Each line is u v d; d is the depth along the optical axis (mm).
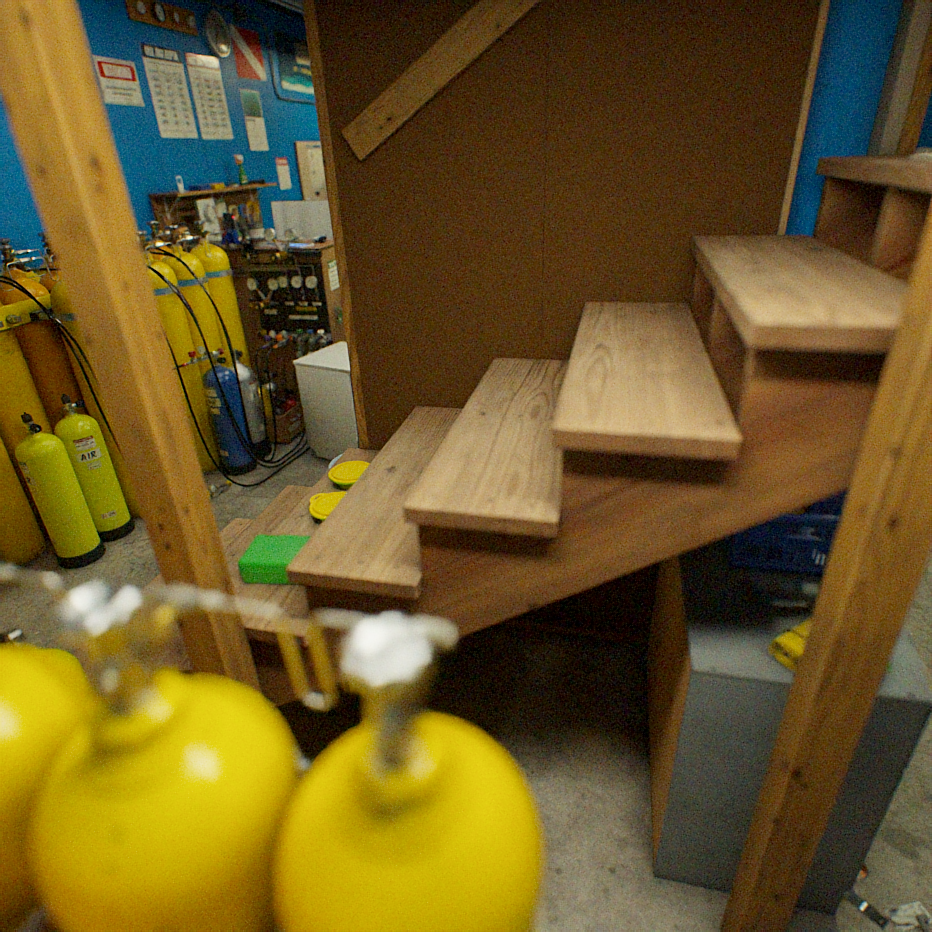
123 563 2887
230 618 1302
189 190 4551
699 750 1328
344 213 1808
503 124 1605
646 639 2287
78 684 684
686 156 1545
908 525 817
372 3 1548
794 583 1452
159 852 494
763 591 1431
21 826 594
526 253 1742
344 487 1903
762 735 1267
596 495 1049
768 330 833
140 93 4061
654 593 2179
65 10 820
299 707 2094
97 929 495
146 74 4102
